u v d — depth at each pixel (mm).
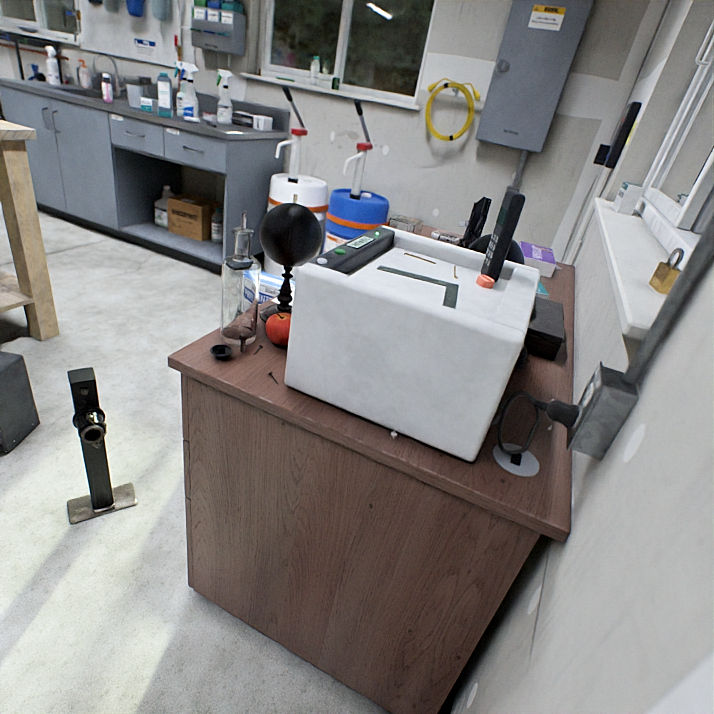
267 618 1083
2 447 1487
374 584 861
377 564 834
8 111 3215
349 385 738
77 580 1188
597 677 405
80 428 1136
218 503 972
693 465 378
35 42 3618
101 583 1192
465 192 2765
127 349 2140
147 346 2190
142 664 1049
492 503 658
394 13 7911
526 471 714
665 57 1511
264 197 3113
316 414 757
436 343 643
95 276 2750
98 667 1030
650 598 367
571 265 1849
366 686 1020
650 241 1111
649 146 1563
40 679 994
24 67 3838
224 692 1029
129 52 3332
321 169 3092
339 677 1054
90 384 1156
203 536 1054
